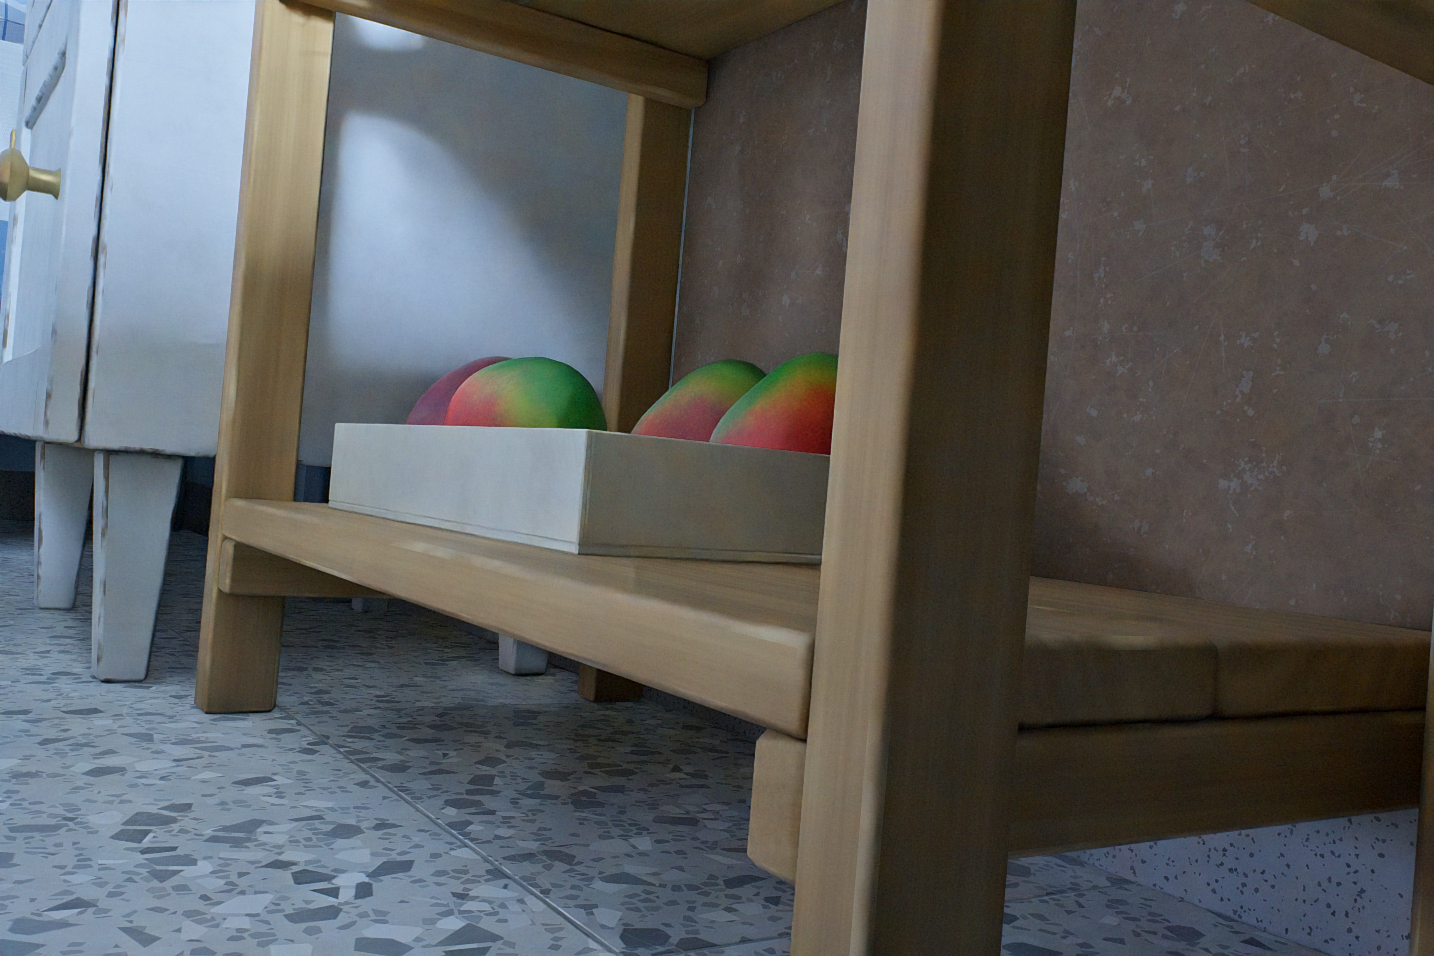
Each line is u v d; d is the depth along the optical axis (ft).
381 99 2.712
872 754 0.785
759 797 0.885
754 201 2.585
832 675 0.818
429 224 2.779
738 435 1.750
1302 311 1.564
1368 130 1.512
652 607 1.023
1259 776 1.126
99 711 2.261
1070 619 1.158
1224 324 1.653
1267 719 1.145
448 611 1.383
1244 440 1.616
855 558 0.808
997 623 0.831
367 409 2.718
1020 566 0.841
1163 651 1.053
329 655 3.090
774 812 0.869
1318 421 1.535
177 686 2.547
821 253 2.384
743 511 1.623
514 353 2.899
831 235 2.363
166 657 2.875
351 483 2.117
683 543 1.572
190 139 2.507
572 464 1.507
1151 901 1.650
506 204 2.876
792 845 0.853
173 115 2.489
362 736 2.229
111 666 2.524
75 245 2.411
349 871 1.503
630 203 2.755
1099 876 1.743
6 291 3.393
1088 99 1.873
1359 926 1.466
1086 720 1.010
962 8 0.795
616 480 1.513
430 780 1.961
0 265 3.706
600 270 3.012
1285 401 1.573
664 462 1.551
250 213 2.311
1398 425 1.455
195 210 2.516
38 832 1.557
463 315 2.829
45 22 3.017
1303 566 1.537
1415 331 1.447
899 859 0.791
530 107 2.900
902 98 0.804
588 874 1.564
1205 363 1.672
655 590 1.097
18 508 6.718
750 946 1.365
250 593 2.275
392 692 2.670
